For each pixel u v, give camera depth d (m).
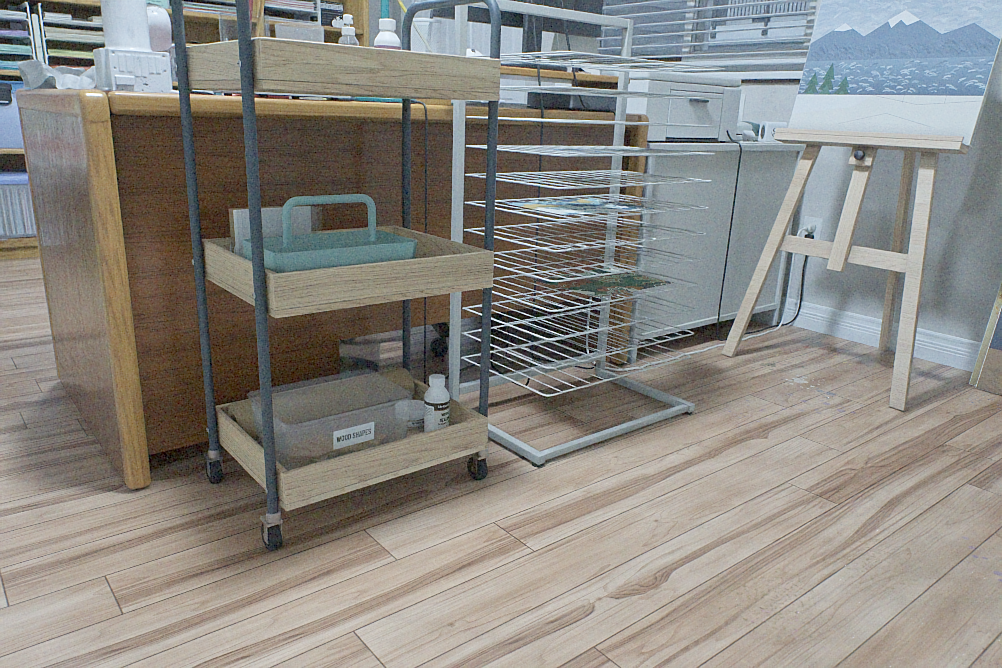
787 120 2.701
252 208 1.081
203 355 1.385
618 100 1.926
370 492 1.466
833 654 1.068
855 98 2.095
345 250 1.200
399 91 1.155
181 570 1.200
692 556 1.294
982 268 2.285
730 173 2.382
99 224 1.273
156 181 1.358
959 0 1.906
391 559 1.251
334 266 1.197
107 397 1.454
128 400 1.375
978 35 1.869
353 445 1.417
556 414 1.882
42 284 2.965
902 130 1.995
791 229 2.756
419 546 1.292
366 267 1.197
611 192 1.994
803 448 1.741
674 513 1.432
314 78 1.066
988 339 2.183
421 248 1.525
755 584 1.222
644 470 1.602
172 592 1.146
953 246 2.339
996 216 2.234
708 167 2.303
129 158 1.321
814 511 1.460
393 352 2.309
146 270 1.386
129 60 1.386
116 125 1.295
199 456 1.586
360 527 1.343
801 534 1.376
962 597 1.210
